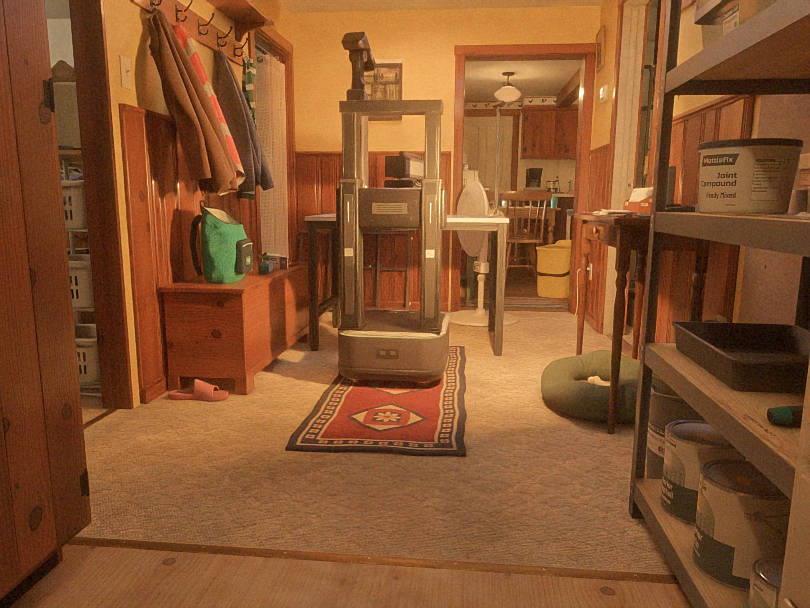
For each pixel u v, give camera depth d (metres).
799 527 0.739
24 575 1.181
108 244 2.317
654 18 4.202
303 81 4.448
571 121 7.802
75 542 1.485
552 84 6.995
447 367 3.046
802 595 0.729
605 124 3.932
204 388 2.536
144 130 2.447
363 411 2.409
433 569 1.392
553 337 3.766
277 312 3.020
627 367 2.614
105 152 2.256
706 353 1.295
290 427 2.251
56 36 4.590
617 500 1.720
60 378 1.251
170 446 2.070
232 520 1.597
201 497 1.719
